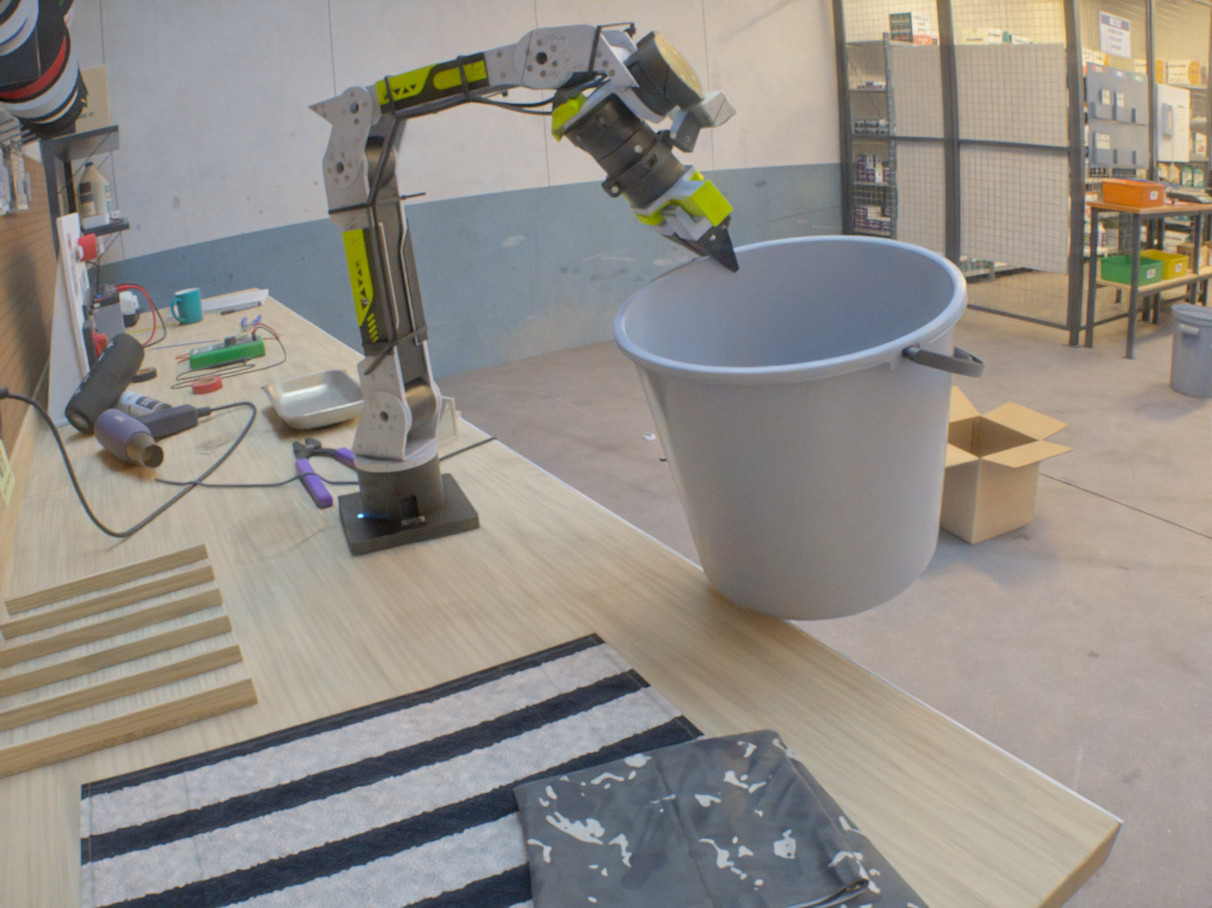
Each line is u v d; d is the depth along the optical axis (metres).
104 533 0.991
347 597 0.817
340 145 0.802
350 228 0.838
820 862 0.452
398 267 0.874
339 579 0.852
